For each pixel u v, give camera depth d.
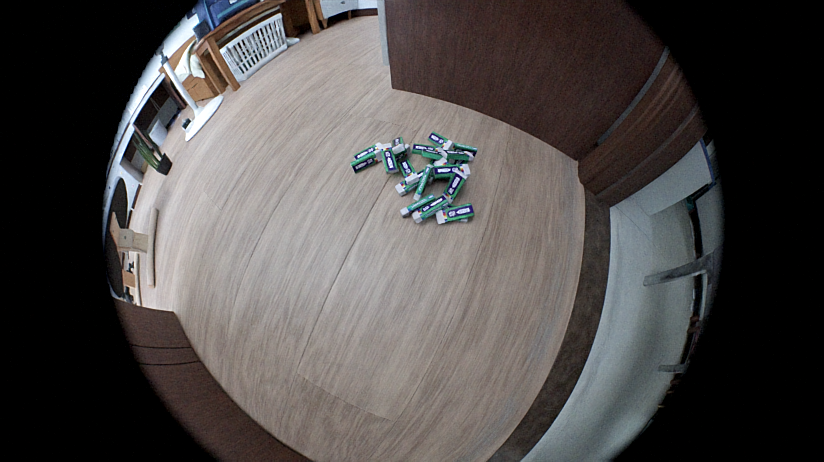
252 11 0.251
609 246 0.298
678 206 0.370
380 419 0.203
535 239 0.307
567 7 0.081
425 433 0.192
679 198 0.161
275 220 0.315
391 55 0.338
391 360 0.244
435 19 0.224
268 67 0.602
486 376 0.232
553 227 0.315
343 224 0.314
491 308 0.270
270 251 0.295
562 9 0.091
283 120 0.412
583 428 0.132
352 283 0.283
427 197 0.307
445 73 0.345
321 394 0.214
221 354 0.210
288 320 0.257
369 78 0.464
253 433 0.112
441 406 0.214
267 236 0.305
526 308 0.268
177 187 0.360
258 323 0.249
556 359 0.230
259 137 0.396
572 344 0.236
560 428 0.157
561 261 0.293
